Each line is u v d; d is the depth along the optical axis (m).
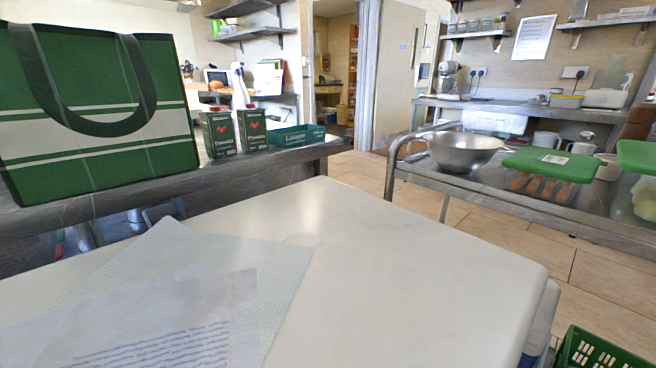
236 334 0.283
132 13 2.955
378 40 3.595
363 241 0.446
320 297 0.333
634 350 1.128
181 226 0.471
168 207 1.248
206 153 0.751
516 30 2.302
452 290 0.346
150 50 0.509
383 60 3.566
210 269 0.378
